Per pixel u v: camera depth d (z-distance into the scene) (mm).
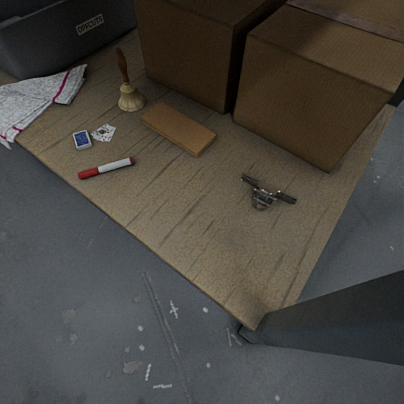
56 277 687
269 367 596
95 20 801
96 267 704
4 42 642
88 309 648
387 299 145
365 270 721
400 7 562
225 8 542
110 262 712
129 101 696
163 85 770
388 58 461
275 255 511
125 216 546
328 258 736
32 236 744
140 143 652
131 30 933
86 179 591
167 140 660
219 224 543
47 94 714
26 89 704
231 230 536
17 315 637
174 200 569
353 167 633
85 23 780
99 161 619
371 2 572
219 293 471
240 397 566
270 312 418
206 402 560
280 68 501
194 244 518
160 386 572
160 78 754
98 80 779
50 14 691
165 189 583
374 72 438
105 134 664
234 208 563
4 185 831
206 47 579
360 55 465
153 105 727
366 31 508
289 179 608
